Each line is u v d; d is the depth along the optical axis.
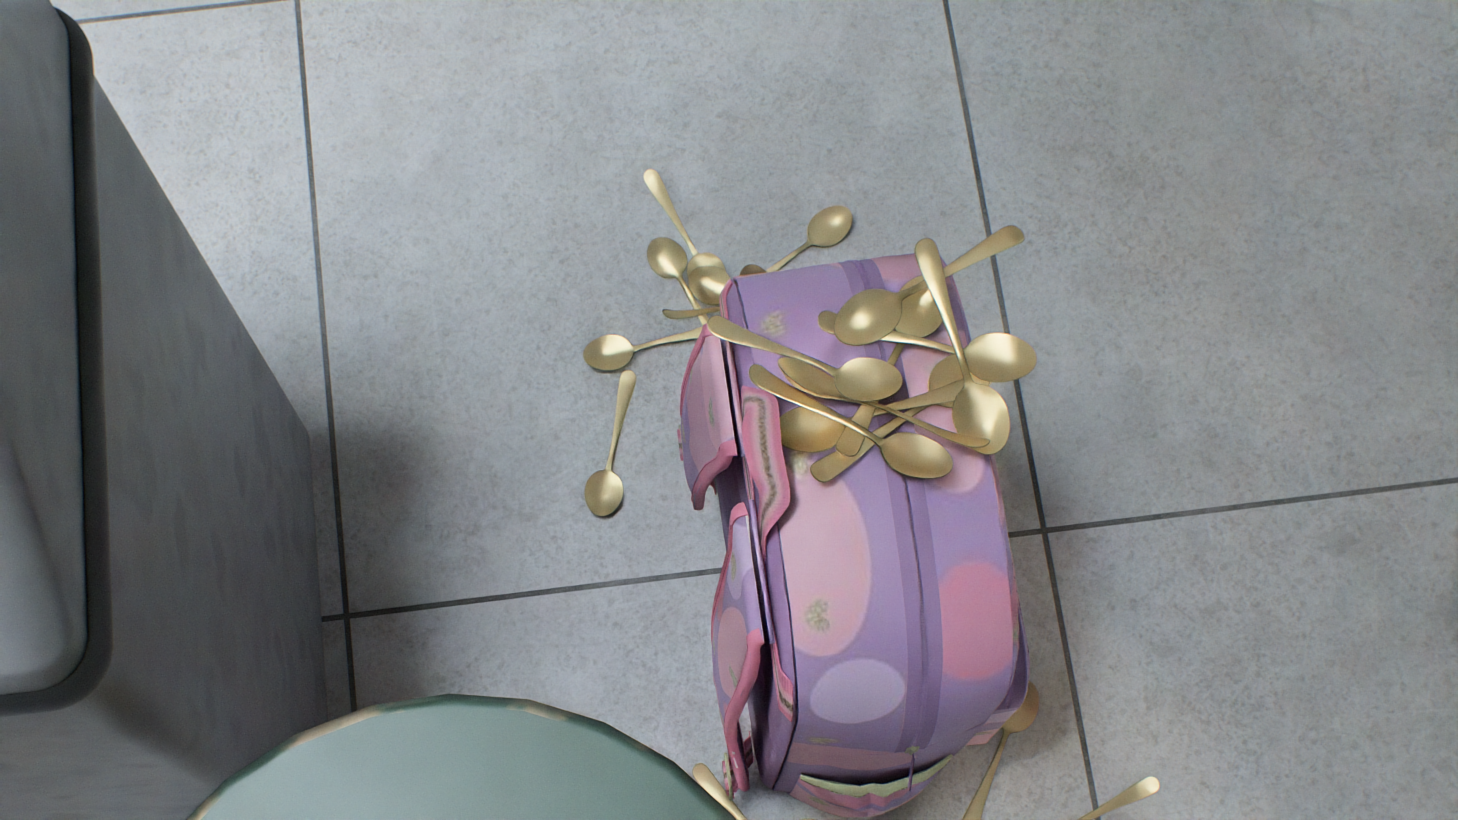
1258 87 1.601
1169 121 1.593
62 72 0.896
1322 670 1.463
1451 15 1.618
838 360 1.086
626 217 1.573
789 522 1.067
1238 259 1.558
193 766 1.059
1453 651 1.467
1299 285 1.551
